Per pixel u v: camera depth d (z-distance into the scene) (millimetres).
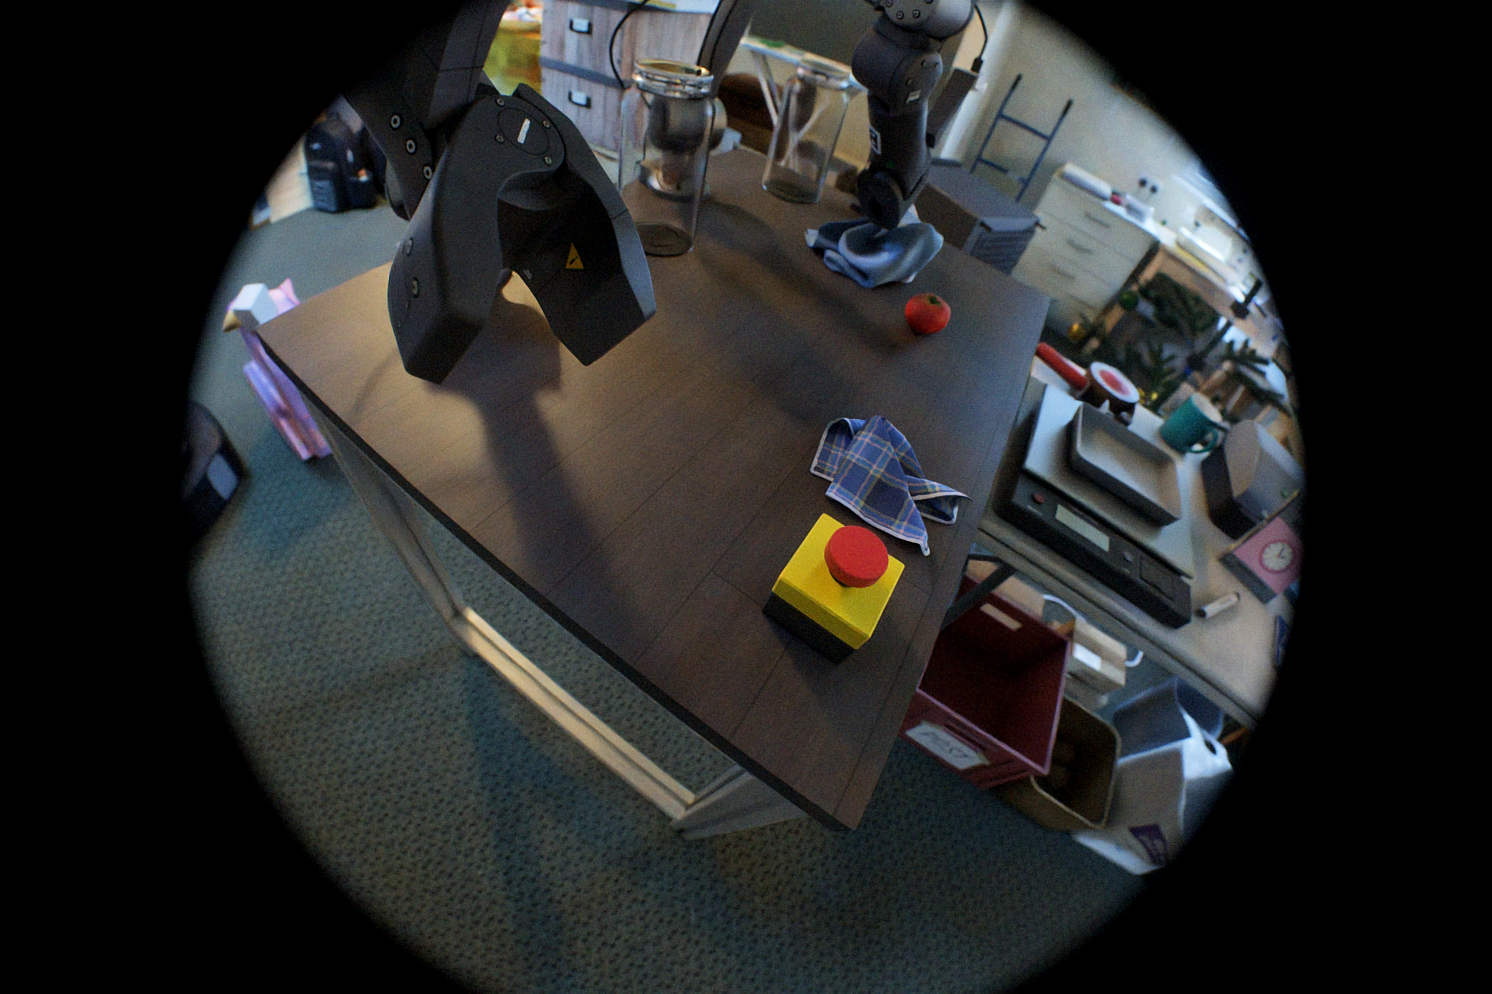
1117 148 2402
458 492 363
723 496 414
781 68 3561
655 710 1116
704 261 644
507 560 340
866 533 320
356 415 384
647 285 250
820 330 600
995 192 2079
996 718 1261
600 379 468
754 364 531
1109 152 2441
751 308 597
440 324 179
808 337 585
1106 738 1155
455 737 987
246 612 1009
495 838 894
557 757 1012
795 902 934
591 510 379
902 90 429
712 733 309
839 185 2952
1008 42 2238
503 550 343
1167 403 2295
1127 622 619
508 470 384
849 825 283
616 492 394
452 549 1240
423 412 401
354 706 968
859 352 589
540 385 447
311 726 918
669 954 837
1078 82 2296
